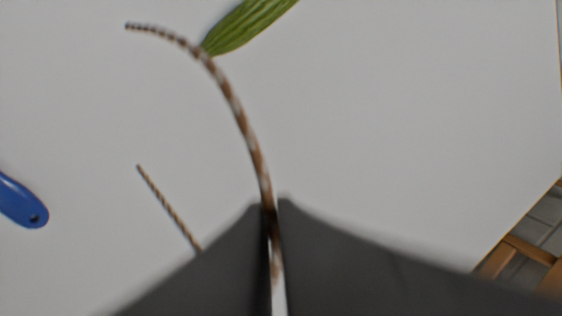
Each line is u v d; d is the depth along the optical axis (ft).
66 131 1.350
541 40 2.515
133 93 1.417
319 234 0.257
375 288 0.173
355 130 1.986
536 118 2.771
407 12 1.914
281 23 1.612
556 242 5.083
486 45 2.271
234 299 0.190
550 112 2.837
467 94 2.324
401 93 2.061
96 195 1.465
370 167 2.119
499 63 2.380
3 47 1.195
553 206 5.434
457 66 2.207
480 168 2.625
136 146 1.481
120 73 1.376
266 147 1.761
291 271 0.212
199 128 1.580
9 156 1.291
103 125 1.402
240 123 0.376
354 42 1.817
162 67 1.438
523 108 2.653
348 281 0.184
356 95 1.919
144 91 1.434
